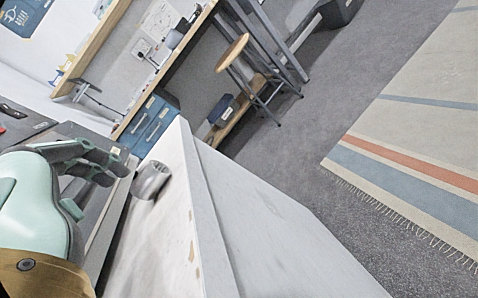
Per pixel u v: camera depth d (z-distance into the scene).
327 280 0.277
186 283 0.105
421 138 0.705
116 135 1.061
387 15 1.199
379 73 1.004
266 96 1.816
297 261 0.258
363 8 1.428
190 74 1.623
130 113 1.040
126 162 0.364
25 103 1.027
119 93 1.486
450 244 0.524
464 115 0.653
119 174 0.160
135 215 0.246
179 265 0.119
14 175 0.082
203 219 0.145
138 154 1.179
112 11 1.131
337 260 0.413
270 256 0.217
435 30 0.901
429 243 0.555
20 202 0.073
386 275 0.583
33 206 0.074
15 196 0.075
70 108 1.279
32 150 0.106
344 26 1.484
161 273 0.129
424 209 0.598
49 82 1.202
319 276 0.268
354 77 1.118
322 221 0.807
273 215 0.362
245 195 0.345
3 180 0.078
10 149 0.099
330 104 1.143
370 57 1.111
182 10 1.415
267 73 1.630
